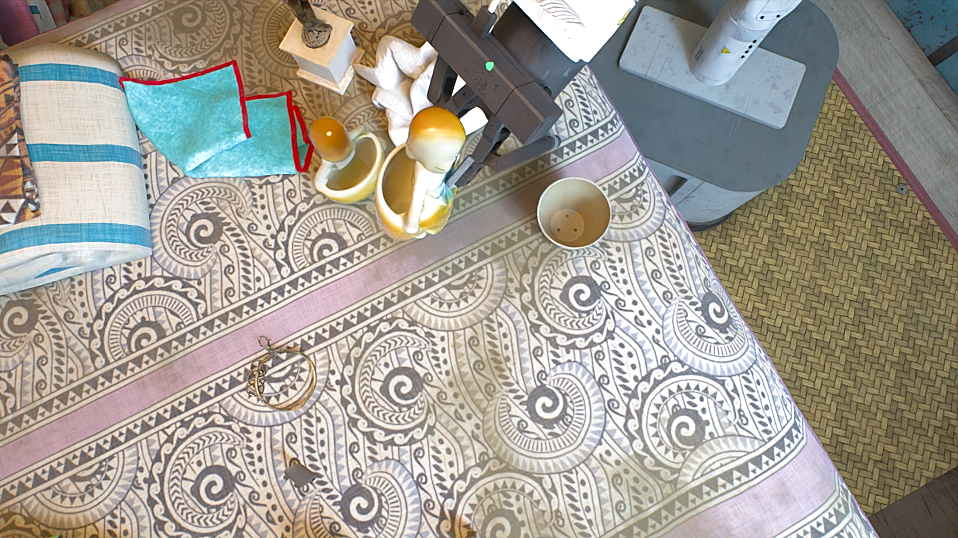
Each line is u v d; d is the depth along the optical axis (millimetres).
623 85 1045
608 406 702
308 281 742
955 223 1289
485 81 351
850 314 1248
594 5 356
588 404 704
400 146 482
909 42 1384
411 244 747
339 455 696
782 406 707
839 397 1212
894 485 1174
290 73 803
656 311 724
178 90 791
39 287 745
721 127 1025
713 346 715
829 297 1256
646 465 686
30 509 688
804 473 684
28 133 680
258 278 742
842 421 1202
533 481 688
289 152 757
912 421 1200
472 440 696
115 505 689
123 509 688
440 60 433
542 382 711
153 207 765
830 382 1219
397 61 725
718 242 1286
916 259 1271
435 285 736
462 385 713
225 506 684
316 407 707
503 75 343
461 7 363
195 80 799
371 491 686
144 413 707
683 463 688
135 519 685
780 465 684
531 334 722
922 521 1162
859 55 1379
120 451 699
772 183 1002
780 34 1062
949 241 1278
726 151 1015
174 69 804
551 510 679
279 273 741
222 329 730
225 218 757
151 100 779
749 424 693
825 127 1339
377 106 774
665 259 738
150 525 682
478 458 691
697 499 679
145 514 686
